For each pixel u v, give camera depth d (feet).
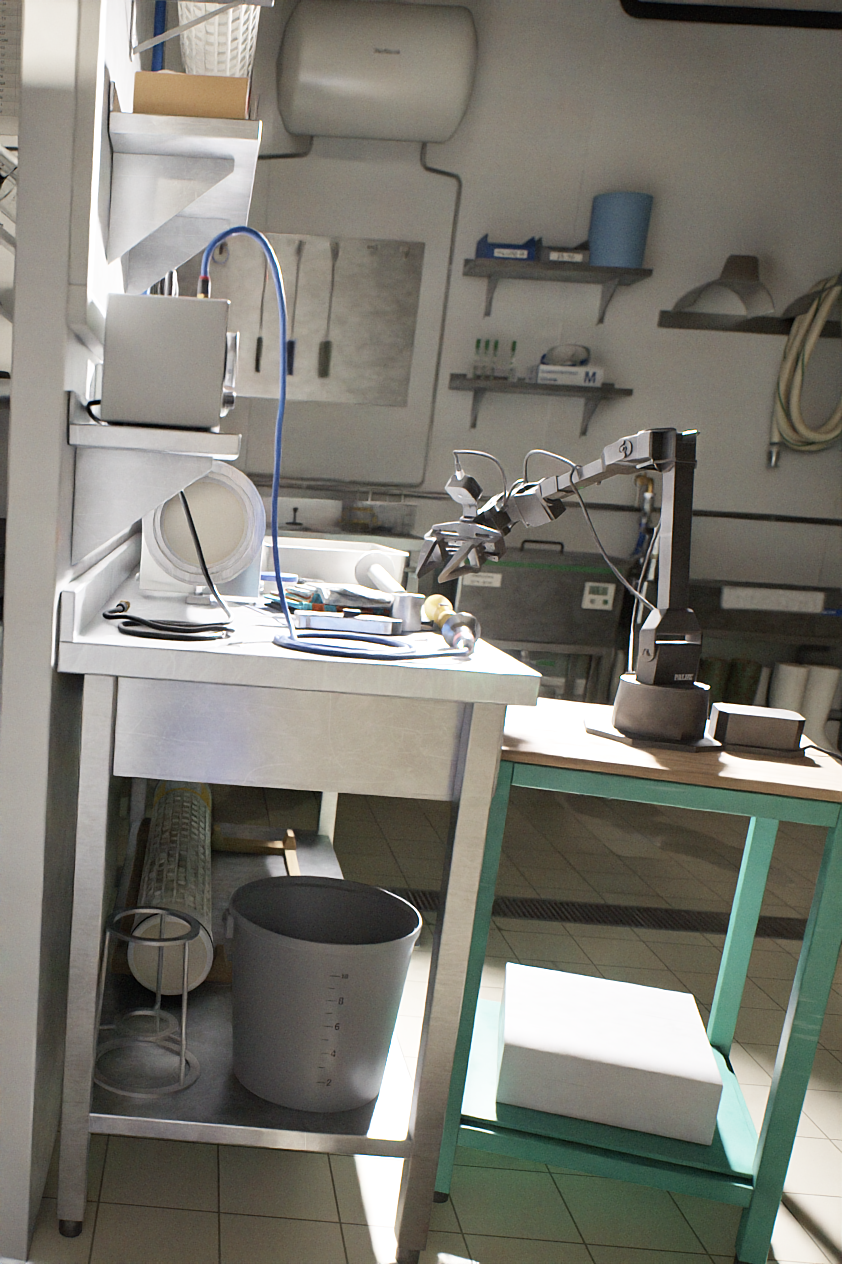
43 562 4.330
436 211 13.874
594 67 13.413
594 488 14.588
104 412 4.388
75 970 4.993
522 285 14.035
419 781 4.845
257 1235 5.454
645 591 13.317
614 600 13.356
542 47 13.387
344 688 4.528
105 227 5.182
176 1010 6.232
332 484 14.728
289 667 4.517
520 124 13.597
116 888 9.893
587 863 11.458
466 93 12.465
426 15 12.286
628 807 13.704
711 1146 5.559
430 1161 5.144
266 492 14.791
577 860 11.533
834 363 14.089
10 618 4.389
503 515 6.410
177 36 13.537
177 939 5.240
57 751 4.834
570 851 11.816
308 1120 5.238
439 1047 5.002
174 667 4.539
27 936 4.715
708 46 13.305
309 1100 5.288
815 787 4.848
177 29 5.655
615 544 14.748
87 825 4.824
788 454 14.377
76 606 4.536
